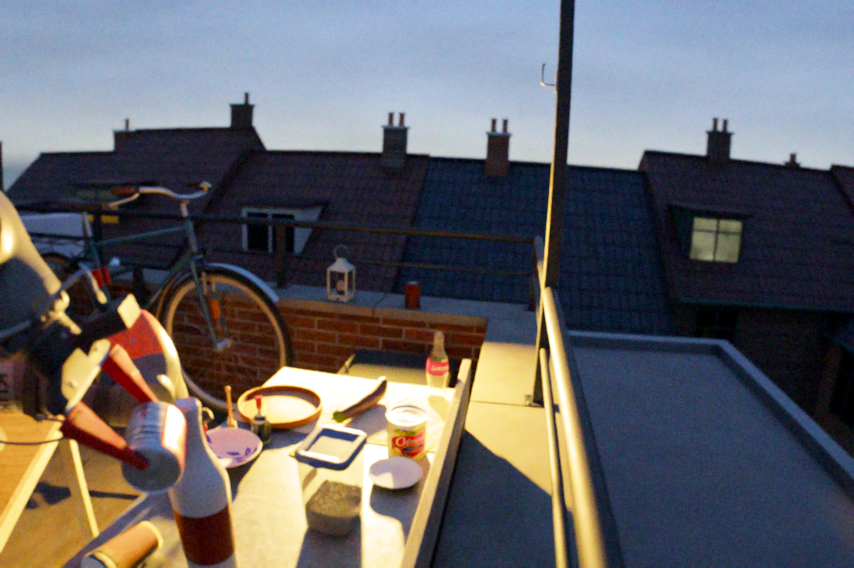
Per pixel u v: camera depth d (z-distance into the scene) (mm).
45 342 409
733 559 1734
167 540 682
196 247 2136
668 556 1788
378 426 1118
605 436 2777
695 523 1982
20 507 786
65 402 391
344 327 2465
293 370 1385
